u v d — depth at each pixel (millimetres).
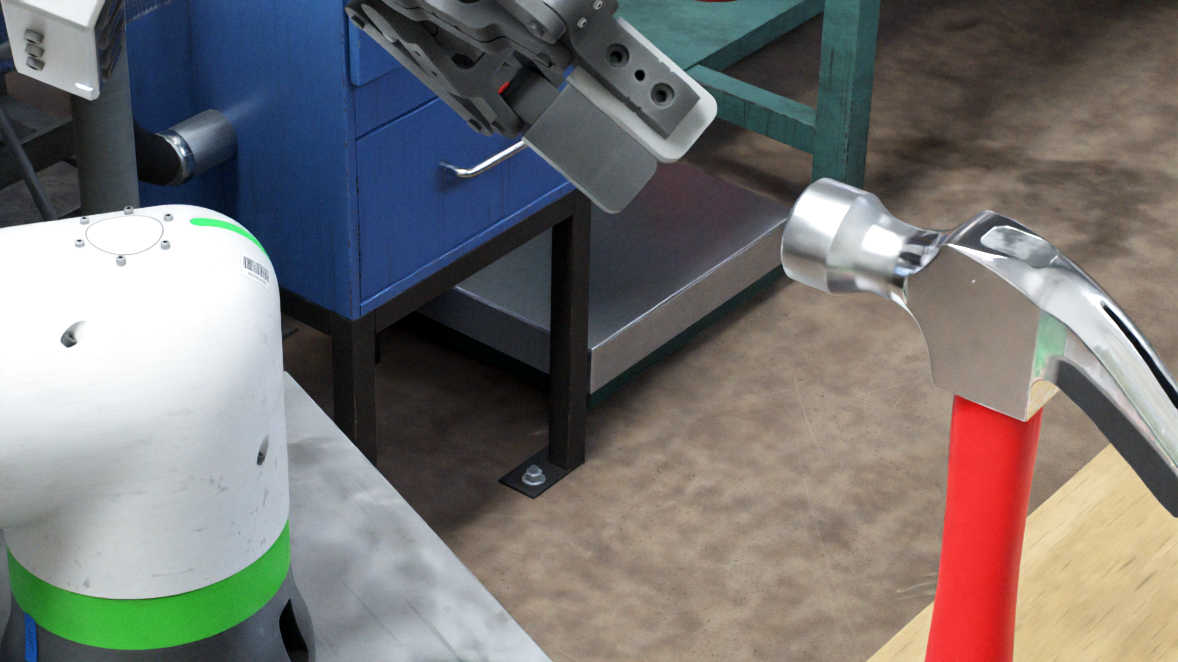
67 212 2910
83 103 2150
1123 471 1368
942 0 3920
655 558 2769
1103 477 1363
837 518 2838
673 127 708
